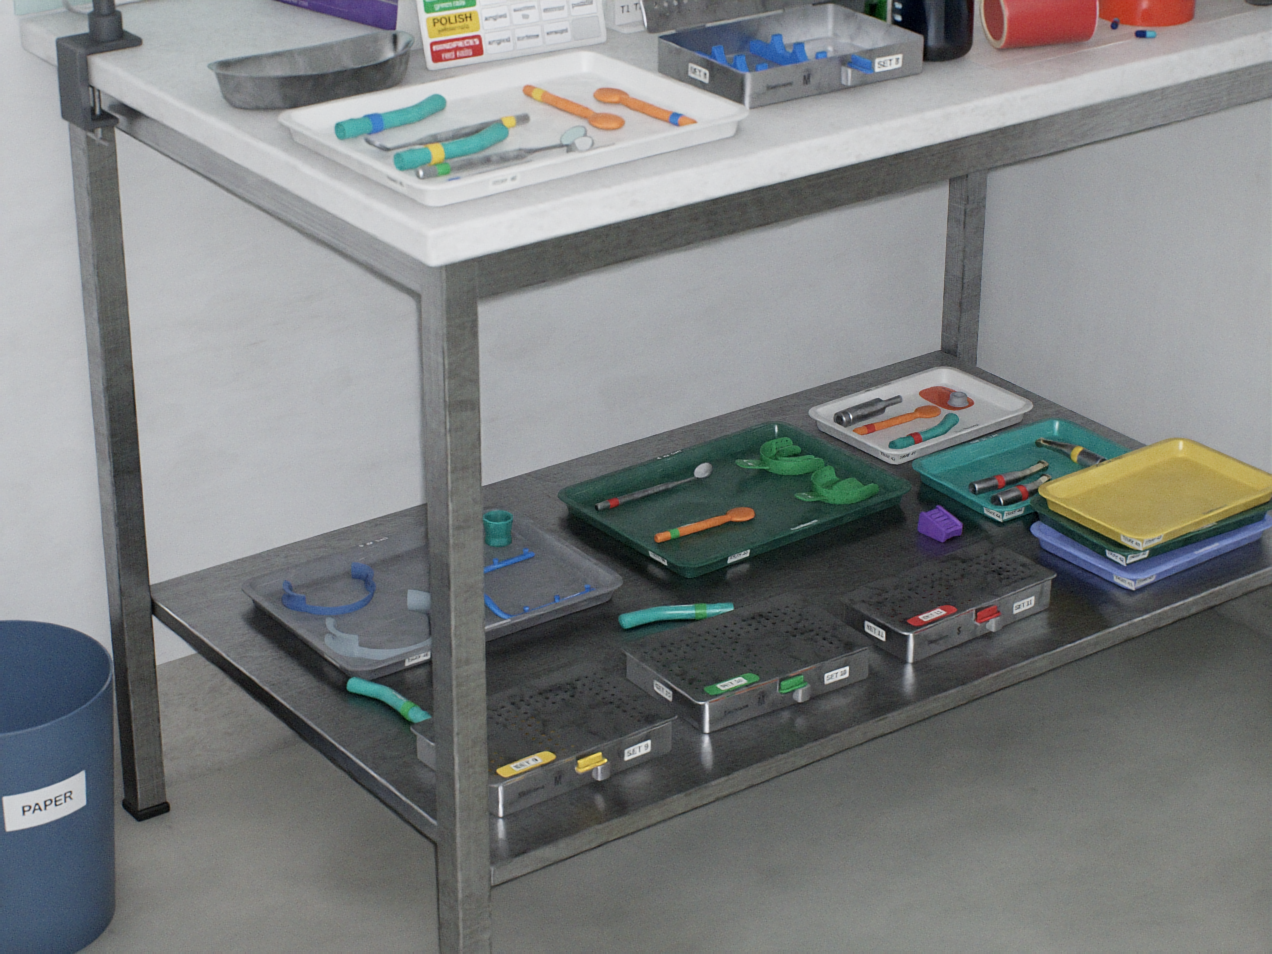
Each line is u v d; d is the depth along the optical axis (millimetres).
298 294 3091
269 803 3148
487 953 2583
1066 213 3547
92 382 2915
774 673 2801
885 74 2592
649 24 2602
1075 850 3066
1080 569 3090
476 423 2362
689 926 2933
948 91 2568
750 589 3045
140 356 2999
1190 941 2912
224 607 3003
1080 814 3133
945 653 2917
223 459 3108
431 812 2635
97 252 2836
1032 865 3039
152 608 3028
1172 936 2920
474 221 2258
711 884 3004
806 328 3565
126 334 2889
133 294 2968
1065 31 2666
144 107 2592
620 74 2570
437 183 2269
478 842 2529
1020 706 3349
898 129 2495
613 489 3255
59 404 2961
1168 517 3098
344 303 3132
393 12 2722
